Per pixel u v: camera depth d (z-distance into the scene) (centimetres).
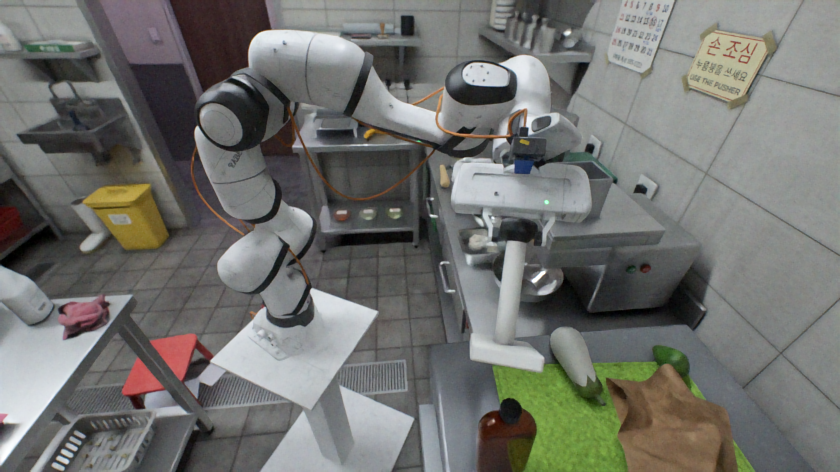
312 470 144.4
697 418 65.5
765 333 81.6
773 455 66.1
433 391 76.6
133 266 243.3
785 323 77.2
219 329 201.9
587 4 146.0
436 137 64.4
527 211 51.7
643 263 92.2
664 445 63.2
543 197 49.7
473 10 210.3
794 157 73.9
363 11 204.7
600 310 102.7
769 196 79.2
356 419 161.2
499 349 41.9
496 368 79.3
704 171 95.3
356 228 250.1
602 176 88.6
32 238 266.4
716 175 91.9
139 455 127.8
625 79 125.0
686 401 67.2
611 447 66.3
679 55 101.5
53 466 127.7
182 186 267.5
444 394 74.6
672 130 105.4
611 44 131.0
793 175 74.2
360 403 167.2
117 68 208.9
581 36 151.6
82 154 237.1
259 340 99.6
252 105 54.0
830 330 69.2
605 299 99.8
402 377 179.7
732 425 70.4
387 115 62.3
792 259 75.2
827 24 67.2
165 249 258.7
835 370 68.8
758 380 83.7
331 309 109.9
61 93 213.8
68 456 127.6
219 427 158.6
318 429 130.2
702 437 61.5
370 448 151.4
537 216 51.9
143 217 242.8
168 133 360.0
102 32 199.2
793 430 76.7
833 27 66.4
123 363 183.4
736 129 85.9
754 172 82.2
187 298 220.5
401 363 186.1
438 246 235.2
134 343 114.7
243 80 53.3
